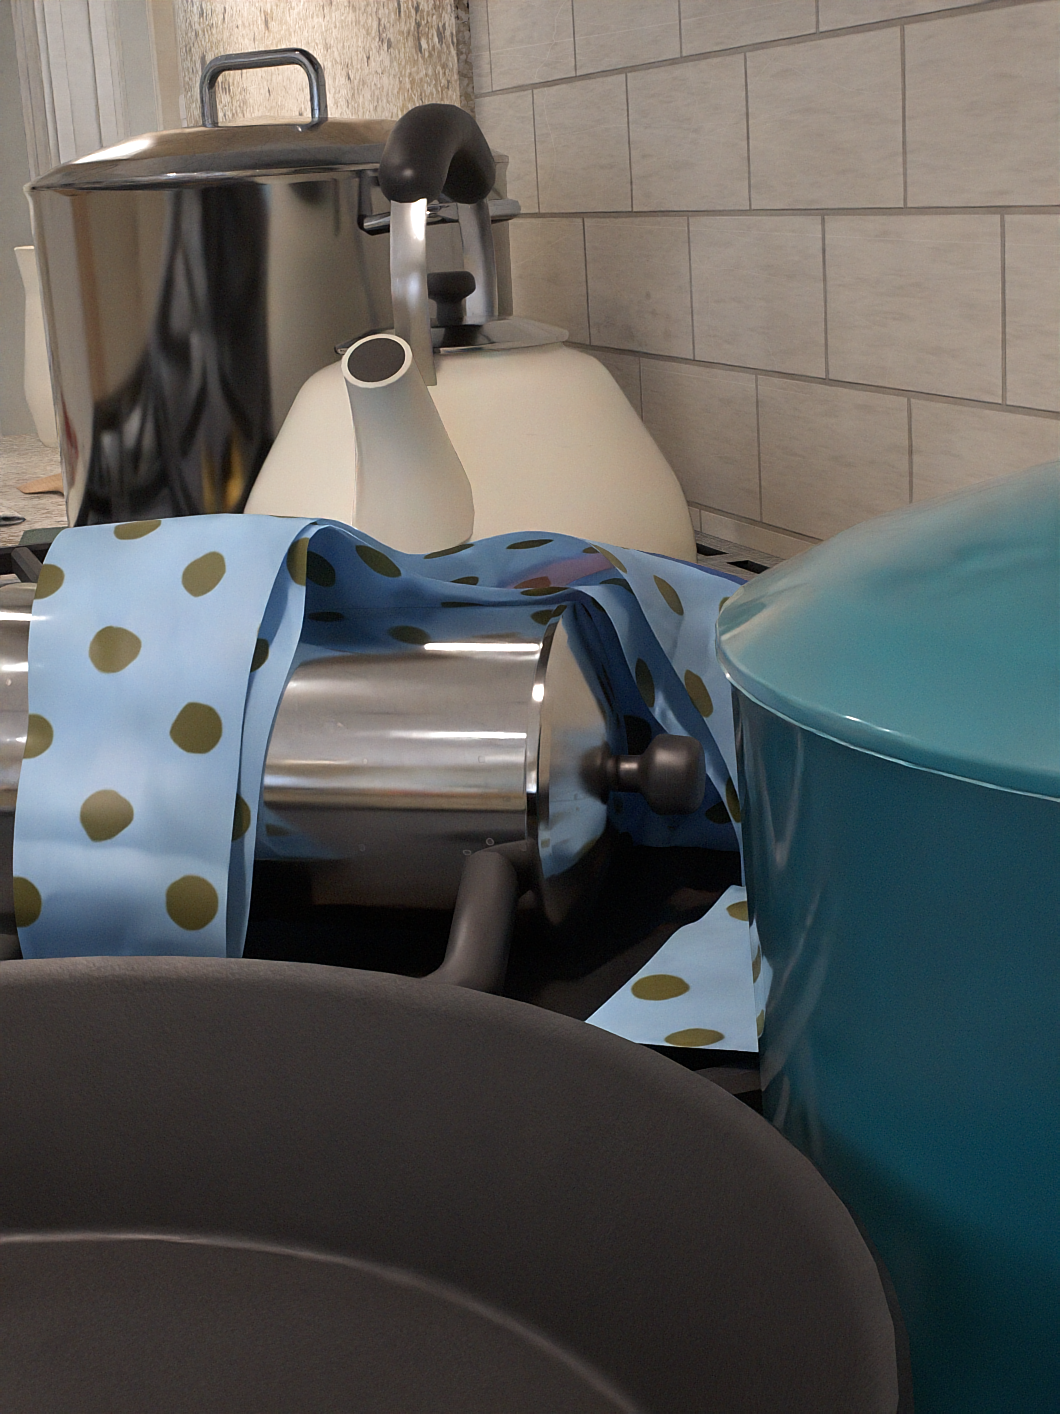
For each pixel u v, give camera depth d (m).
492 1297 0.370
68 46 3.415
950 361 0.875
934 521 0.357
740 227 1.044
